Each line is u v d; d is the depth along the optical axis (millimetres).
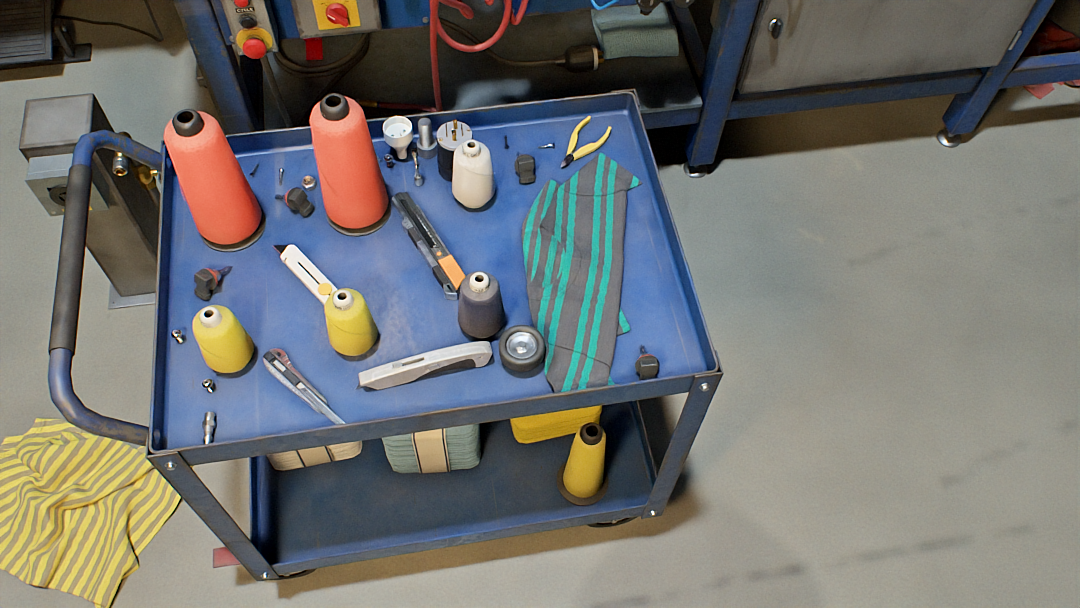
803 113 2372
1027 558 1777
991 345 2024
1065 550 1787
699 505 1815
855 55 1944
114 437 1078
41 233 2113
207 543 1750
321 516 1612
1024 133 2357
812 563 1760
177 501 1773
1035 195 2250
